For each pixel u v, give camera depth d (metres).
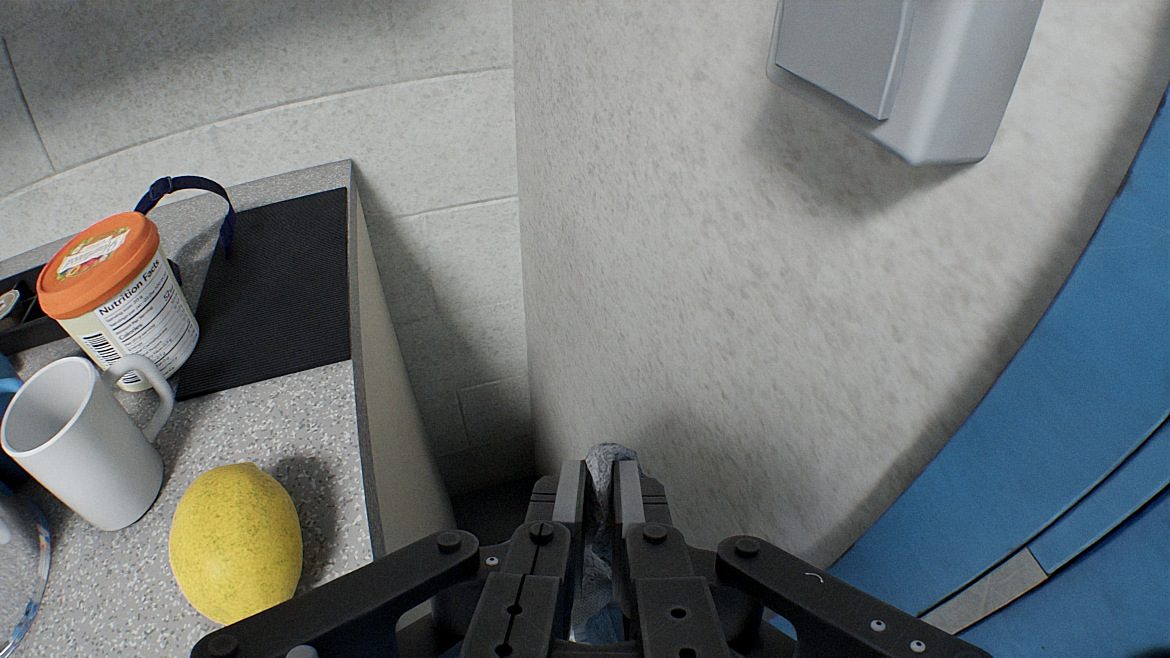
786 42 0.139
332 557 0.269
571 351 0.673
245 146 0.567
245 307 0.414
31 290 0.413
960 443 0.147
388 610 0.079
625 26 0.328
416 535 0.478
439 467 1.165
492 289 0.882
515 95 0.663
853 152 0.181
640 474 0.151
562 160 0.531
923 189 0.155
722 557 0.095
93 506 0.231
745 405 0.301
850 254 0.197
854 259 0.195
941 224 0.151
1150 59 0.072
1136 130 0.082
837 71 0.125
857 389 0.209
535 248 0.741
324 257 0.470
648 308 0.408
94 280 0.267
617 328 0.487
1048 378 0.113
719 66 0.246
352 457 0.320
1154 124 0.071
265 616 0.070
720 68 0.246
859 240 0.190
